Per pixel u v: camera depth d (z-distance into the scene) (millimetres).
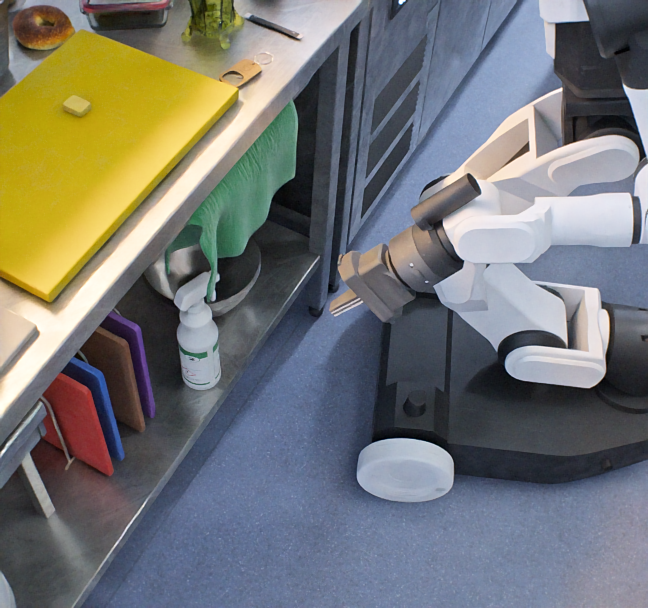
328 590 1871
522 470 1957
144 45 1474
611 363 1879
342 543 1935
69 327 1137
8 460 1103
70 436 1676
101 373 1518
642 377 1902
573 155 1441
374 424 1918
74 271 1174
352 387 2168
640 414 1961
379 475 1943
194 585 1862
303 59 1469
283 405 2130
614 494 2031
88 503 1706
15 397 1073
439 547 1939
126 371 1618
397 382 1931
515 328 1860
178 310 1883
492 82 2861
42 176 1257
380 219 2488
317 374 2185
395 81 2042
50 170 1265
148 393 1730
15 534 1659
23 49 1457
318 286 2181
